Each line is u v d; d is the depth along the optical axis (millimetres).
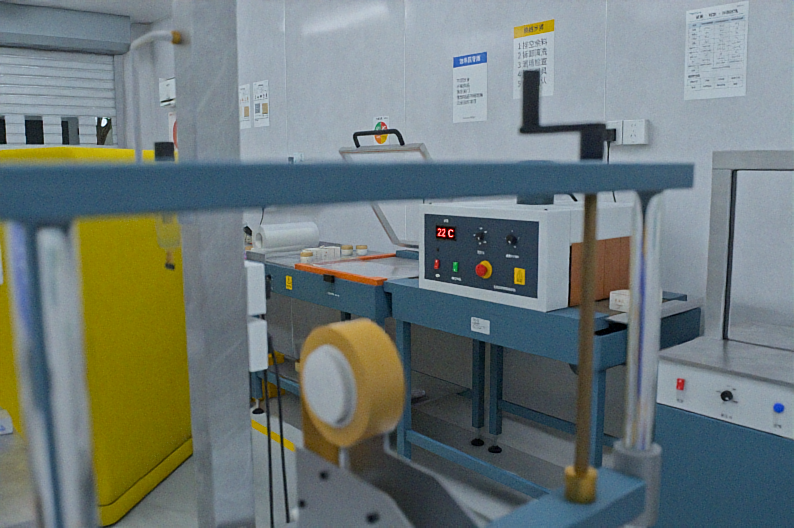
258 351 1177
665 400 1723
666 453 1728
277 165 415
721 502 1622
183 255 1150
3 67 5158
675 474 1713
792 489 1488
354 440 671
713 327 1861
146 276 2554
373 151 2878
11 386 2322
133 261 2464
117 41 5439
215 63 1078
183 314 2848
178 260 2807
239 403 1166
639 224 760
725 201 1804
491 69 2924
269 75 4375
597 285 2130
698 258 2288
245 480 1188
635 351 779
